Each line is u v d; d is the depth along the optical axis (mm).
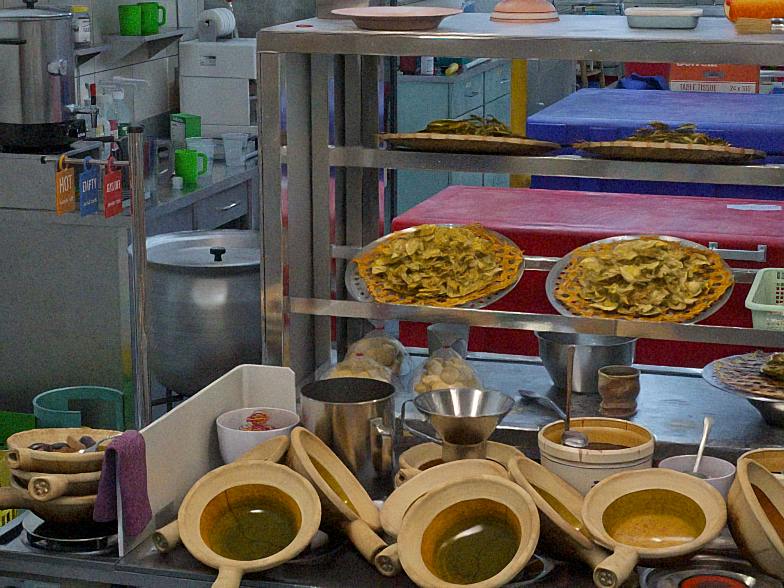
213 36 6768
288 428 3220
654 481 2930
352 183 3903
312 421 3180
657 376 3750
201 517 2902
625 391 3376
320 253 3732
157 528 3056
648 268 3408
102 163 3380
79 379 5460
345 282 3583
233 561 2828
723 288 3415
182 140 6176
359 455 3170
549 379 3730
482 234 3688
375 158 3652
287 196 3465
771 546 2735
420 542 2823
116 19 6441
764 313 3238
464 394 3245
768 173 3422
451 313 3414
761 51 3107
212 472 2938
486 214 4951
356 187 3902
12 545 3025
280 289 3474
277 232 3450
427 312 3429
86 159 3384
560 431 3173
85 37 5904
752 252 4562
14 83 5358
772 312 3354
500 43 3241
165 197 5583
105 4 6351
